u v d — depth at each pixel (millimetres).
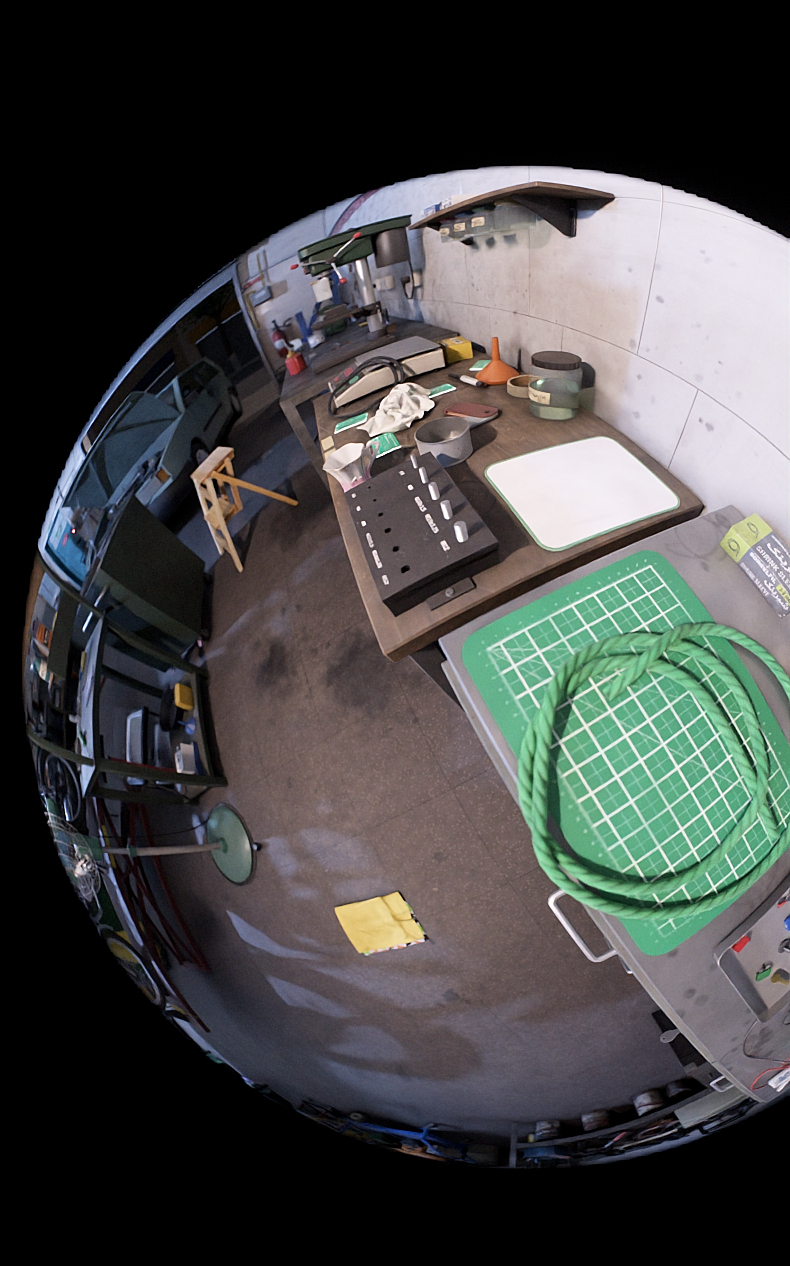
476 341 623
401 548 327
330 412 517
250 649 1270
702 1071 317
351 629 1292
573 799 254
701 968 195
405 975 841
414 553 324
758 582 315
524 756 254
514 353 550
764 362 181
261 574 1413
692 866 231
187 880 843
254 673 1231
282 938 836
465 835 1048
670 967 199
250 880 918
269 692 1203
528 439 454
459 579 357
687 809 248
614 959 877
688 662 290
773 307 105
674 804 250
